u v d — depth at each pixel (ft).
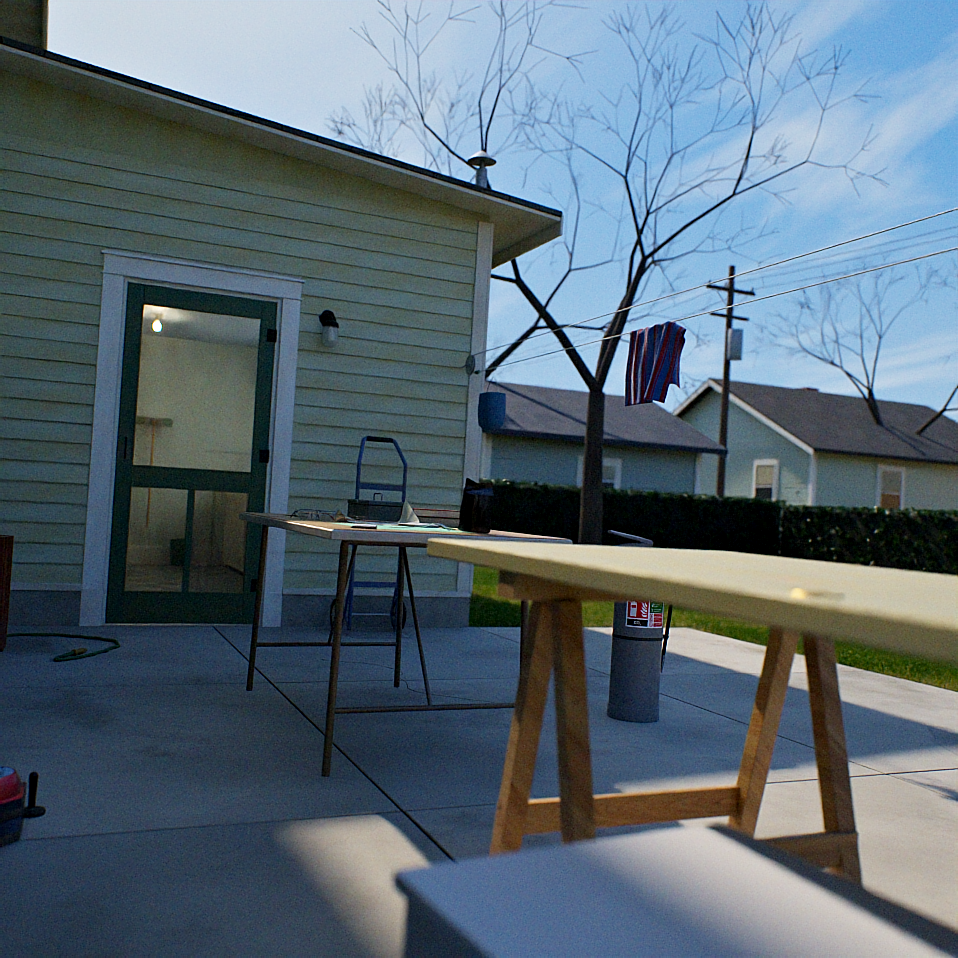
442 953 2.963
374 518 12.932
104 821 7.717
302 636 18.343
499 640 19.376
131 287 18.430
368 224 20.246
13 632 16.804
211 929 5.940
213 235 18.988
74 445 18.010
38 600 17.724
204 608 18.981
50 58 16.956
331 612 19.682
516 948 2.709
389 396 20.458
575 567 4.626
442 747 10.671
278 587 19.486
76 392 18.009
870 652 20.319
